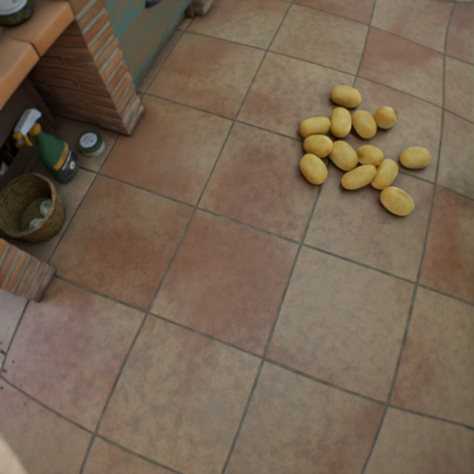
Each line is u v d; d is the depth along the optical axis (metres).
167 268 0.915
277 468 0.756
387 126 1.011
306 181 0.992
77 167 1.008
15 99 0.839
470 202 0.965
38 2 0.580
